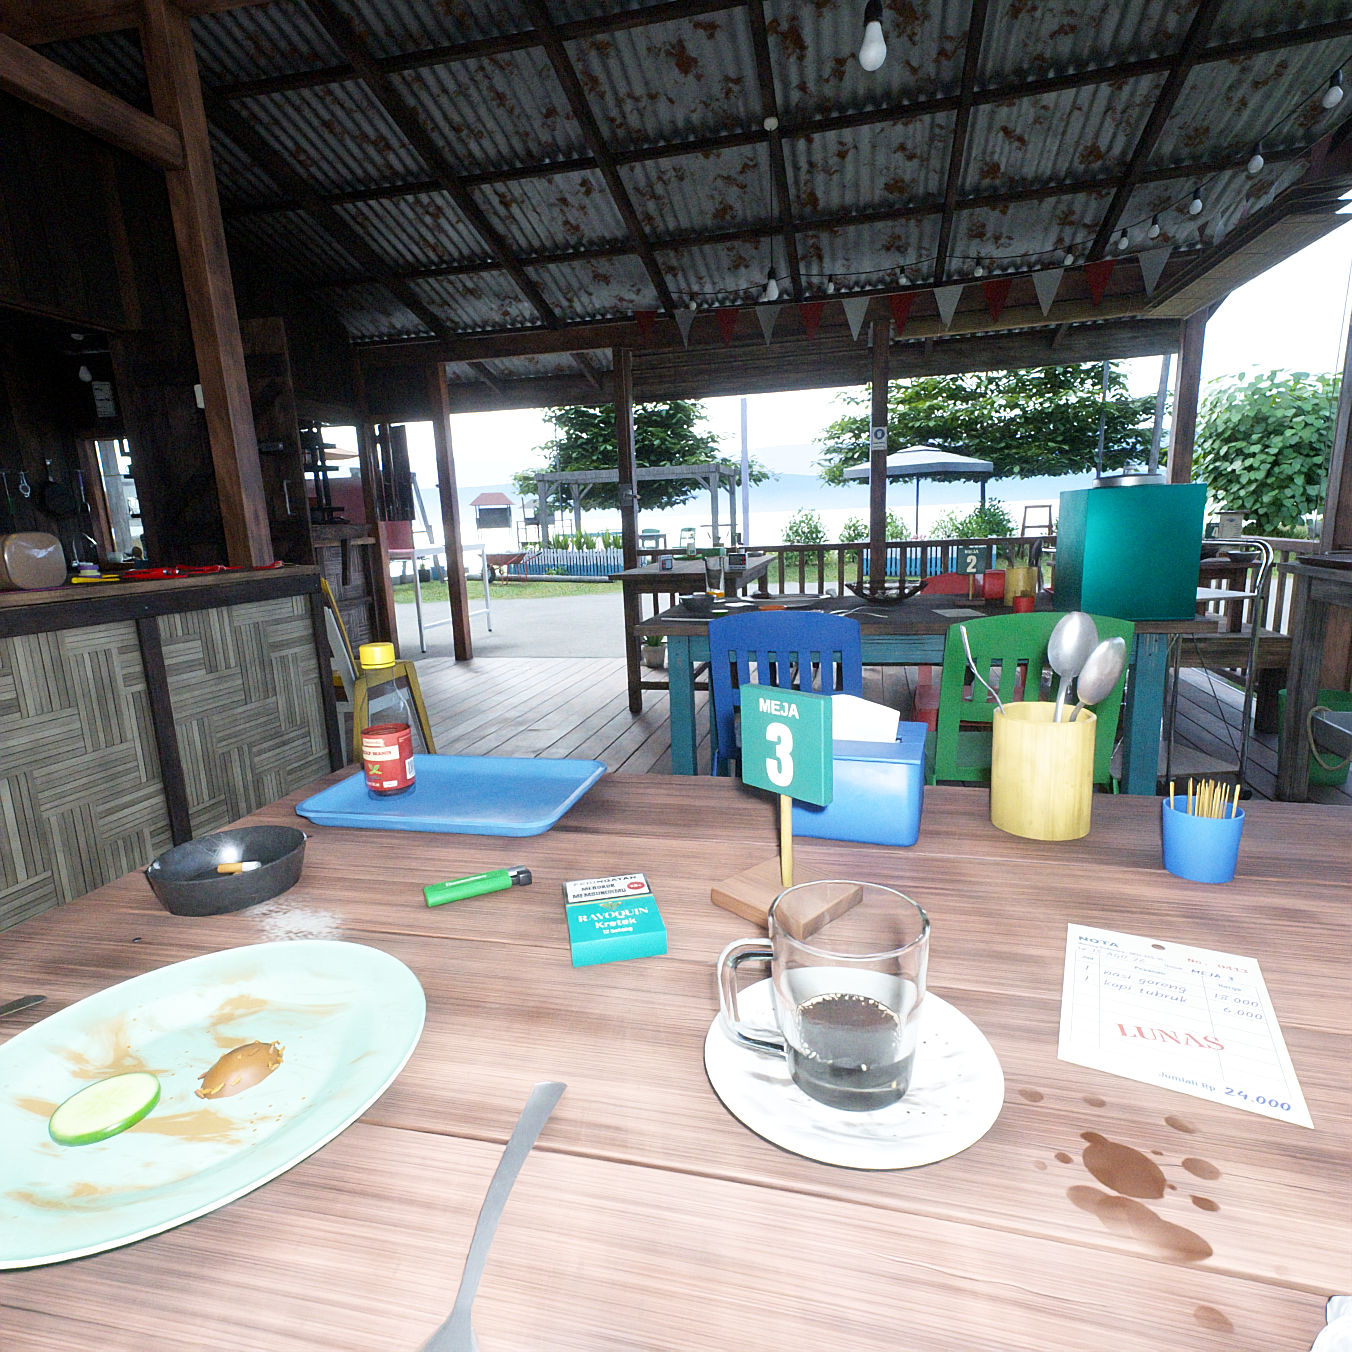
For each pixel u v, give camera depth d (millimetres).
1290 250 3434
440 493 5905
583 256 4830
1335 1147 361
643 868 656
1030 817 683
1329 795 2759
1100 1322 288
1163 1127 372
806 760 546
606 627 7671
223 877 602
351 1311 302
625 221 4363
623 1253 318
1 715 1534
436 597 11585
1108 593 1865
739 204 4434
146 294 4272
